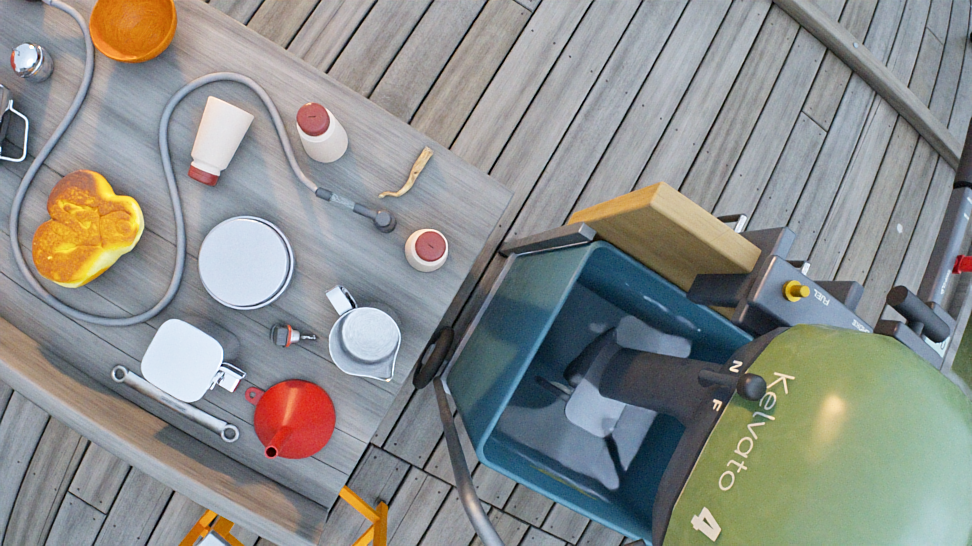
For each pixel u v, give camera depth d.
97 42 0.589
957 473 0.341
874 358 0.399
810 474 0.374
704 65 1.667
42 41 0.617
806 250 1.729
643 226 0.709
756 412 0.454
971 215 1.894
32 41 0.614
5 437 1.285
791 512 0.370
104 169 0.634
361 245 0.692
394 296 0.699
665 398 0.777
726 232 0.642
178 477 0.556
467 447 1.518
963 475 0.343
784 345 0.486
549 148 1.571
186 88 0.644
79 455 1.325
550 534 1.566
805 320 0.577
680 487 0.505
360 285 0.691
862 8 1.802
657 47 1.638
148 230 0.645
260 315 0.669
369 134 0.695
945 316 0.572
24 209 0.614
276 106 0.674
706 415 0.527
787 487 0.383
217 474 0.602
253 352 0.667
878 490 0.339
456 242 0.714
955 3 1.923
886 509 0.331
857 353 0.411
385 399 0.695
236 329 0.663
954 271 0.606
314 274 0.681
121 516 1.344
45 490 1.303
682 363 0.789
